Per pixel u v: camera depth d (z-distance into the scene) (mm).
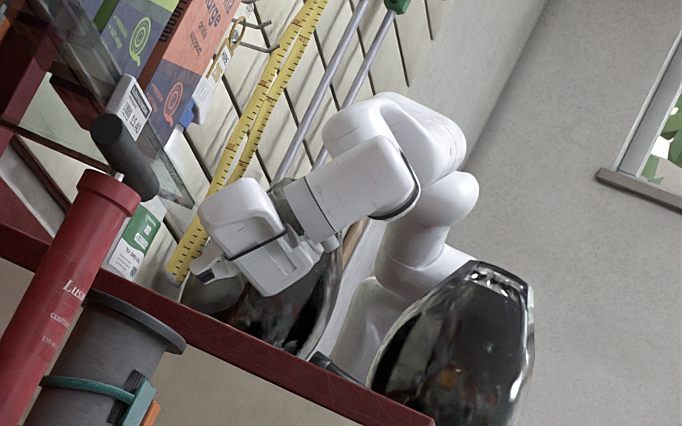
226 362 1746
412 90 3505
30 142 1974
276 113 2721
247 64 2513
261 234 2058
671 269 4072
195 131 2433
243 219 2010
